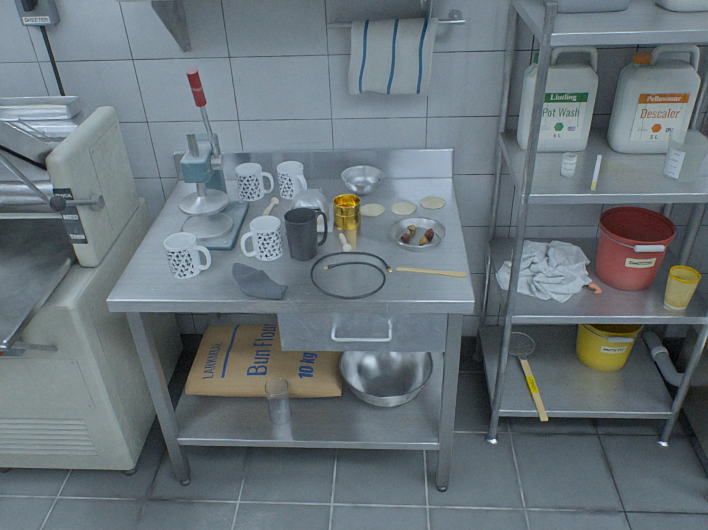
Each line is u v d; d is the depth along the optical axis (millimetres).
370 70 1809
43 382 1799
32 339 1707
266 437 1912
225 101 1968
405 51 1759
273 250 1671
